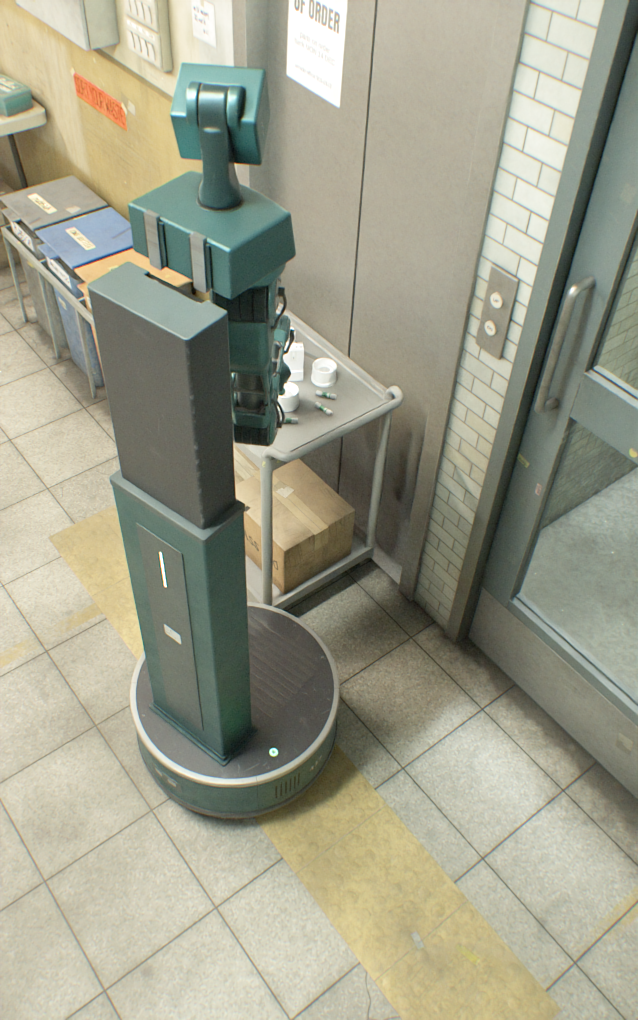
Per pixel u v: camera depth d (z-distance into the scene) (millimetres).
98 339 1359
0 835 2213
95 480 3052
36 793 2288
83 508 2963
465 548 2375
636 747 2199
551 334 1832
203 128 1181
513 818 2269
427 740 2413
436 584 2580
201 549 1518
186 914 2095
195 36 2342
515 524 2201
